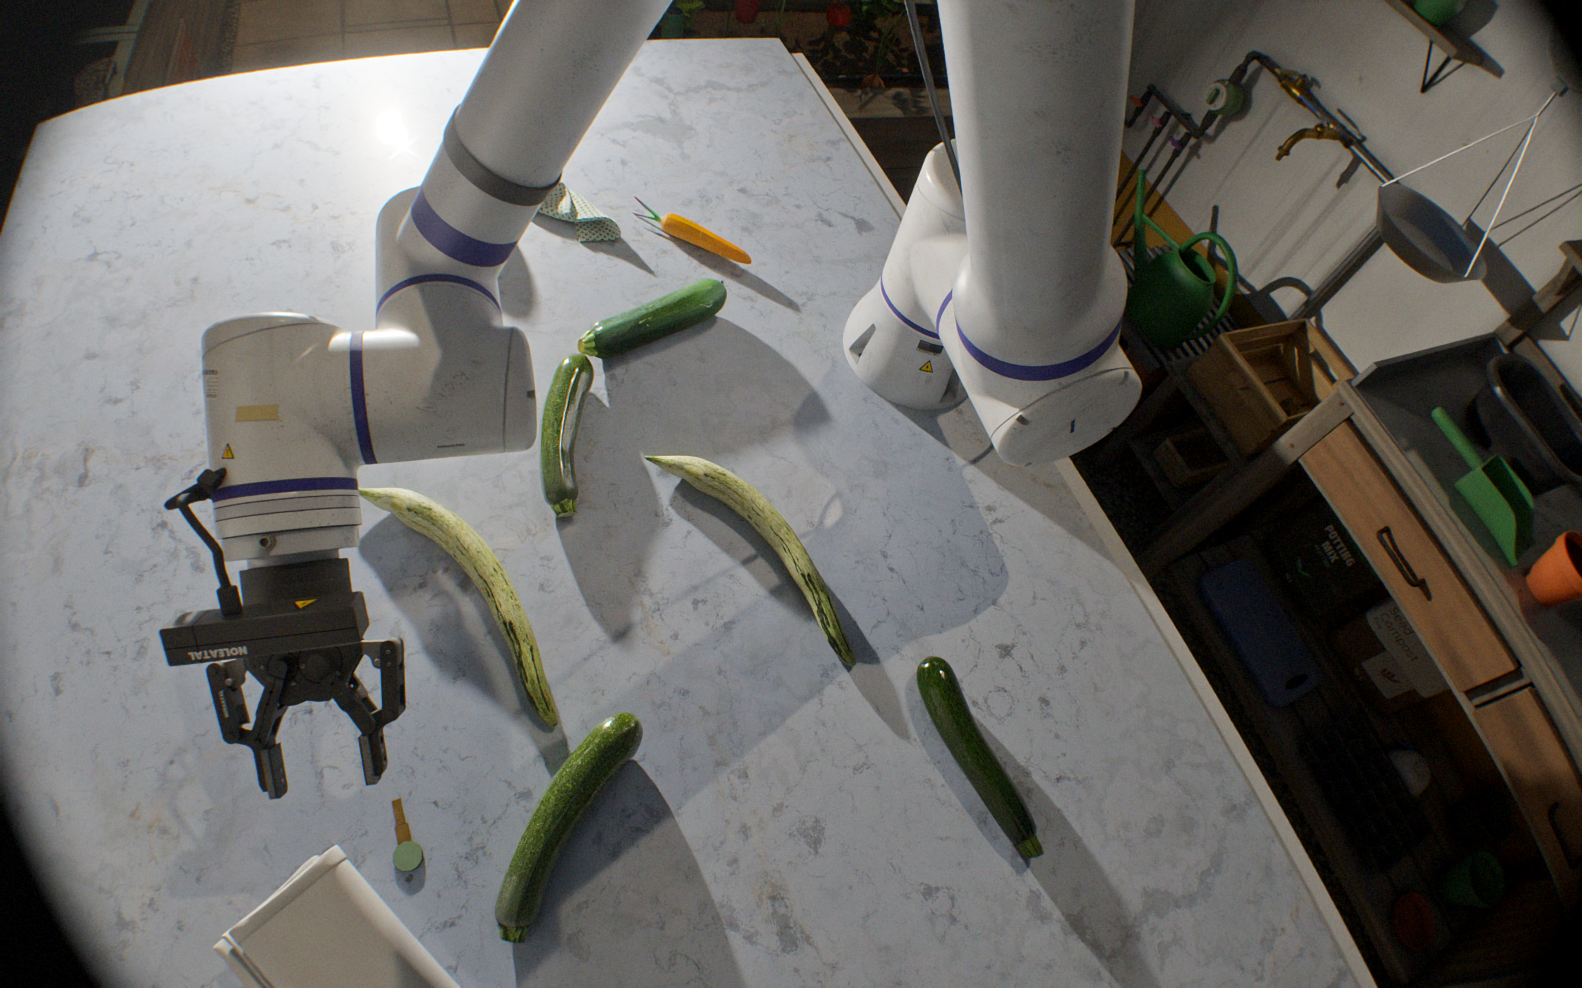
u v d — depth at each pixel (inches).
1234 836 30.92
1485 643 46.11
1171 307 74.73
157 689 24.52
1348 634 70.34
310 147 39.80
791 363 39.13
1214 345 69.96
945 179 31.39
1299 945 28.92
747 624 31.15
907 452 37.78
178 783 23.22
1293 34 69.77
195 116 39.30
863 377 39.30
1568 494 53.09
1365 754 64.82
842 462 36.55
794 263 43.12
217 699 19.45
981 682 32.15
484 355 21.55
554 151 20.87
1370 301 70.04
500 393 21.62
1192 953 27.96
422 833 24.53
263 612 17.85
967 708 29.84
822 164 48.65
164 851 22.03
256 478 18.79
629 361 36.85
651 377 36.64
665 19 68.26
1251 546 77.10
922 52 21.57
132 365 30.61
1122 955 27.43
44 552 25.62
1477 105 56.22
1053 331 25.39
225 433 18.75
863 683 30.95
